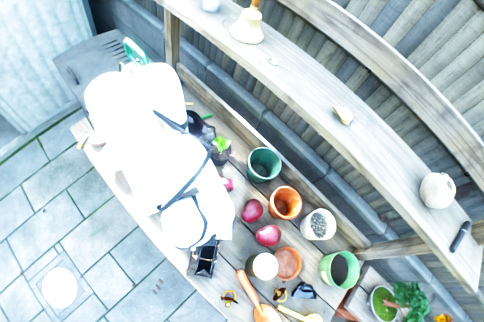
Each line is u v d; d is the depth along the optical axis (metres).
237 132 0.892
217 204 0.320
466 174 0.507
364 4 0.473
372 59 0.372
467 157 0.331
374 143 0.409
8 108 1.165
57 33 1.137
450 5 0.335
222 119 0.910
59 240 1.228
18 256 1.091
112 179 0.706
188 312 1.254
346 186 0.926
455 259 0.338
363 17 0.494
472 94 0.402
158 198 0.293
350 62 0.603
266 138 1.105
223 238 0.418
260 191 0.822
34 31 1.000
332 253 0.777
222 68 1.041
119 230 1.370
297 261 0.727
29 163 1.367
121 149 0.259
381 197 0.834
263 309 0.635
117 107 0.242
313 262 0.746
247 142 0.886
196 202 0.329
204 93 0.881
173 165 0.283
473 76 0.379
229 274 0.668
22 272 1.061
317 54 0.671
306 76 0.445
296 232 0.782
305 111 0.400
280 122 0.990
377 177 0.372
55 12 1.030
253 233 0.751
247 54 0.431
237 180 0.818
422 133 0.561
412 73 0.333
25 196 1.265
